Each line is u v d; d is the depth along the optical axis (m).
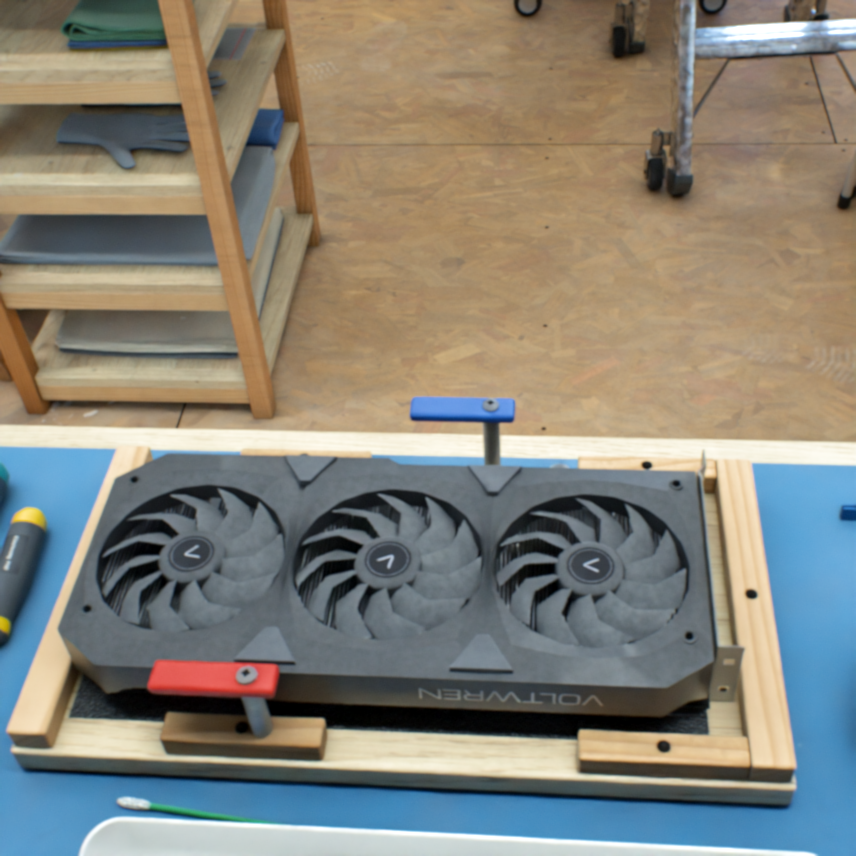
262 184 1.988
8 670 0.560
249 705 0.474
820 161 2.486
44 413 2.035
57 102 1.607
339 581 0.512
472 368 2.068
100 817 0.503
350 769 0.495
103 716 0.517
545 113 2.688
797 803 0.491
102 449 0.665
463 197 2.457
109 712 0.518
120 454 0.617
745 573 0.540
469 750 0.497
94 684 0.529
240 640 0.489
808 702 0.525
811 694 0.528
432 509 0.540
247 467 0.562
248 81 1.902
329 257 2.328
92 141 1.769
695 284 2.207
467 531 0.530
